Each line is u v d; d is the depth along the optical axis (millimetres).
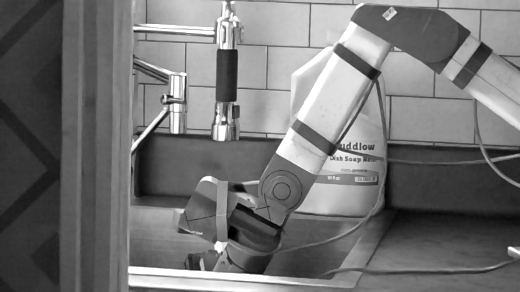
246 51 2159
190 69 2178
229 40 1983
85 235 773
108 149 759
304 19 2138
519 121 1688
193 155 2167
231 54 1985
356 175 2024
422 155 2105
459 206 2103
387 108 2131
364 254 1763
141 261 2085
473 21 2094
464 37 1672
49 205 799
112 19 751
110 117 757
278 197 1701
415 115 2124
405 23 1663
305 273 2043
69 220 767
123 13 769
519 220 2070
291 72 2151
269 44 2152
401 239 1891
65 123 761
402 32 1664
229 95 1991
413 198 2114
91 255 774
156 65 2050
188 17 2169
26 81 793
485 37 2093
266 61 2156
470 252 1814
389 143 2128
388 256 1773
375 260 1745
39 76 791
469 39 1673
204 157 2164
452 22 1659
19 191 800
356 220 2023
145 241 2081
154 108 2194
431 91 2116
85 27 760
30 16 788
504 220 2066
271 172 1704
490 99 1688
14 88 794
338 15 2128
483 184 2094
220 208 1716
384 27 1665
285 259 2046
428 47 1664
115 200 765
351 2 2123
